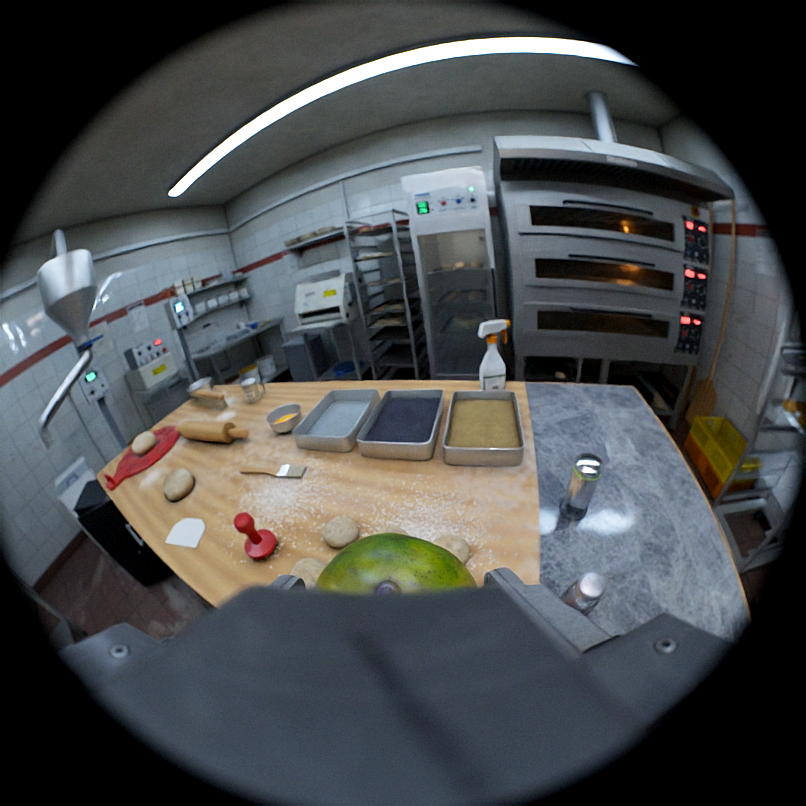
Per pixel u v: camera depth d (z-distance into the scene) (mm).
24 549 691
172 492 588
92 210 1088
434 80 1087
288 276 3207
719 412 1178
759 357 681
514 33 451
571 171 992
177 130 896
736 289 800
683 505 320
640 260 1103
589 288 1385
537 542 389
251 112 1102
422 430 690
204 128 1043
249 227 2970
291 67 741
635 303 1277
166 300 2416
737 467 618
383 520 501
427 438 654
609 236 1127
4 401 705
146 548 1091
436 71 968
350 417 838
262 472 669
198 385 1367
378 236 2632
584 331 1511
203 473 707
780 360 329
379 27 508
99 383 1474
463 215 1619
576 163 856
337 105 1341
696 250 860
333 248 2847
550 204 1181
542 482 497
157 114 621
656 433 508
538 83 927
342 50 680
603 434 567
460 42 602
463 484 545
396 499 543
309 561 402
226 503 587
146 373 1854
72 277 856
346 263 2904
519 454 538
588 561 324
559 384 816
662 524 314
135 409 2177
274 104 1087
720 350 1127
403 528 476
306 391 1100
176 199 1981
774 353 529
